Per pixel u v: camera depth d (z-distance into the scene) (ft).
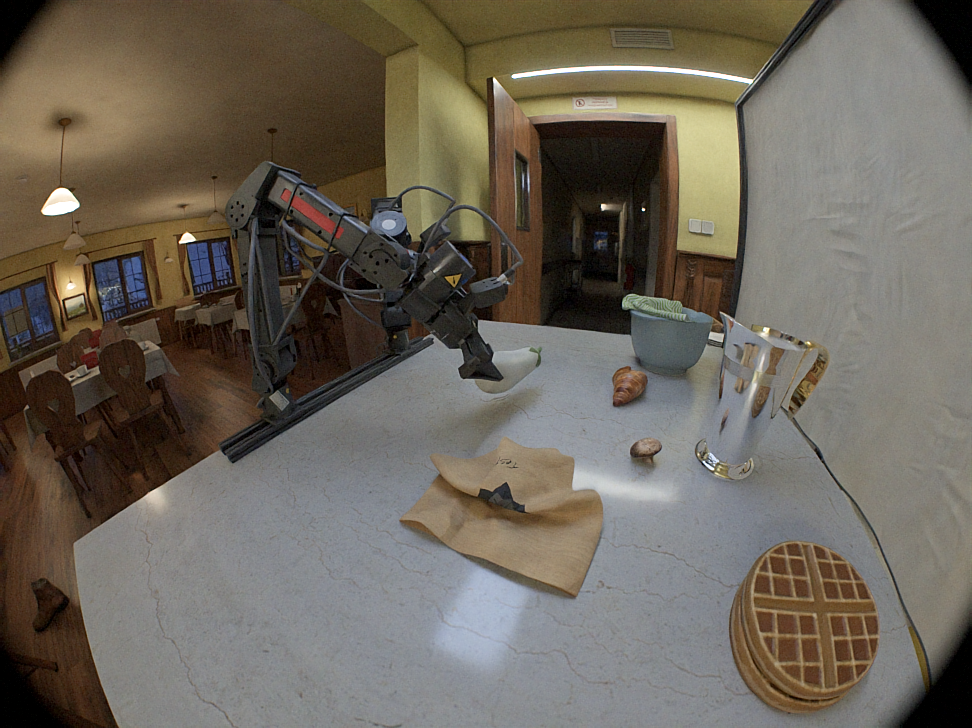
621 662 0.493
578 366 2.422
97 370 3.566
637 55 3.210
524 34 3.714
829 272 1.050
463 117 4.718
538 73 4.079
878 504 0.489
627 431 1.533
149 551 0.623
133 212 8.583
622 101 4.490
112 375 3.224
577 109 4.916
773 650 0.301
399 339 2.577
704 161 4.316
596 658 0.521
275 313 1.404
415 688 0.466
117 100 2.028
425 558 0.883
